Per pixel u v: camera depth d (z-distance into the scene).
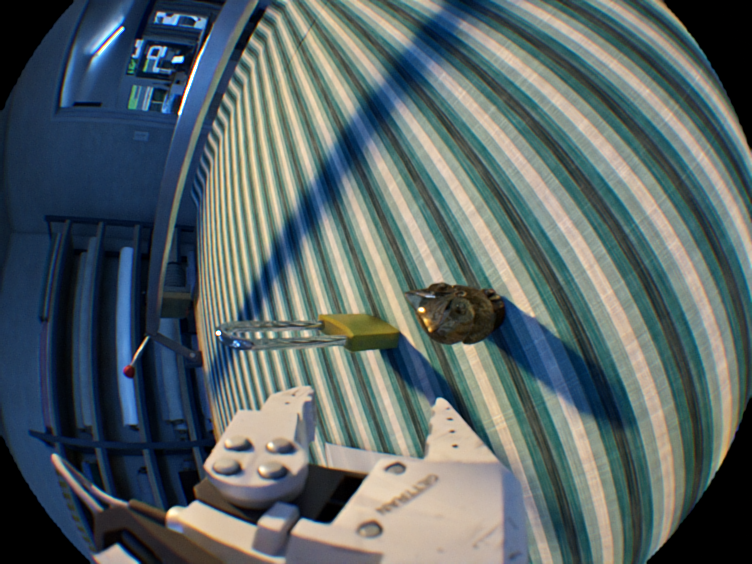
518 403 0.186
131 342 1.814
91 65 2.487
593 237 0.156
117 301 2.068
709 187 0.095
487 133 0.213
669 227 0.119
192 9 4.391
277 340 0.215
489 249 0.211
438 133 0.248
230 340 0.201
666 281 0.121
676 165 0.112
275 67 0.573
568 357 0.164
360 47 0.341
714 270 0.095
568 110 0.164
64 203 1.949
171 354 1.967
